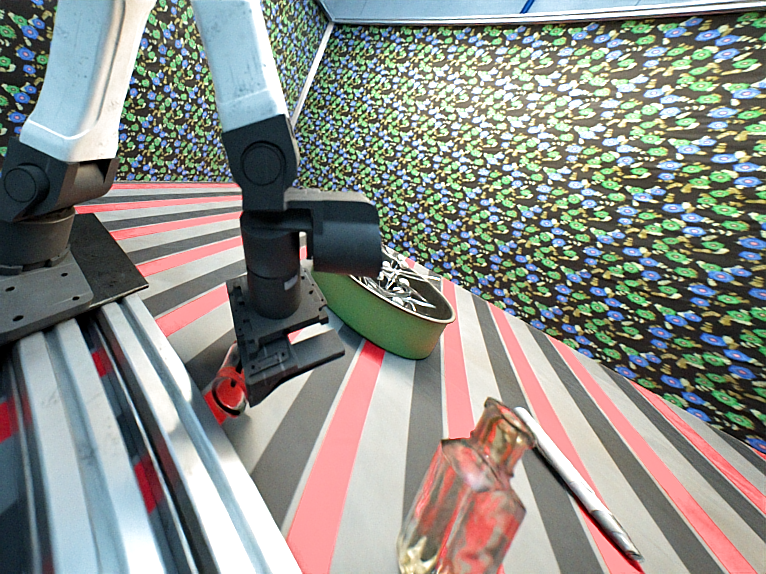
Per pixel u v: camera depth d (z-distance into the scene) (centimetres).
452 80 91.6
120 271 34.0
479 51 88.3
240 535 19.3
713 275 67.2
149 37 63.1
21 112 52.0
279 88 21.3
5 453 21.7
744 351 65.9
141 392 23.6
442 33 94.2
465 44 90.4
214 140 92.2
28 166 25.1
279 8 91.4
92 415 21.2
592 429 49.4
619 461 45.5
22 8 47.5
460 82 90.3
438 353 50.4
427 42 96.5
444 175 91.2
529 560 28.8
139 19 25.4
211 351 33.2
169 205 67.2
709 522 43.0
